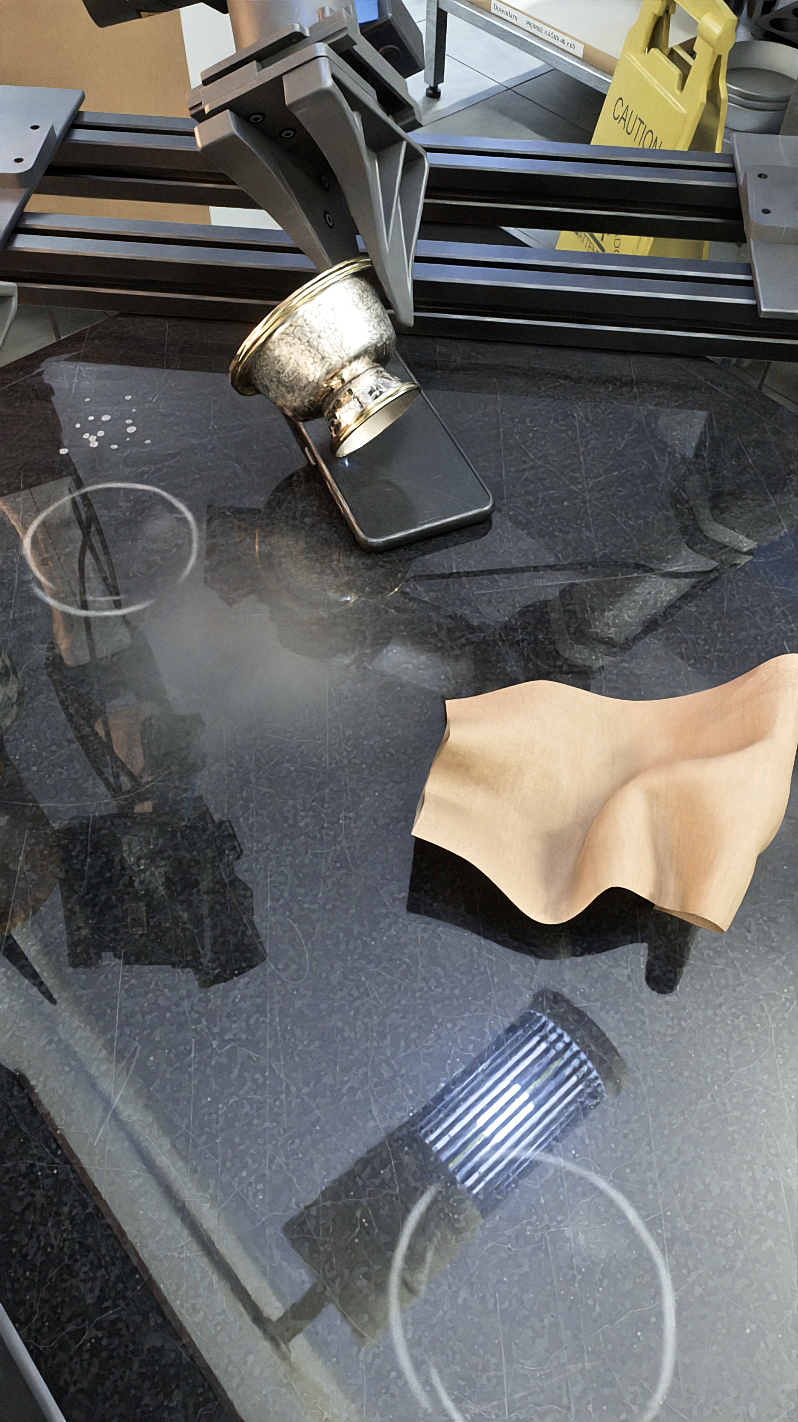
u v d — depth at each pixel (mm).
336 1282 331
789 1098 365
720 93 1525
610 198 646
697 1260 336
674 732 440
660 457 551
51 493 530
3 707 455
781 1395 315
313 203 459
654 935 399
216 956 392
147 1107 361
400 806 429
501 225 670
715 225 654
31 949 392
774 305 552
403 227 480
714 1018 381
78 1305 326
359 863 414
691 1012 382
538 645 478
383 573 502
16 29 1479
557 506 529
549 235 2238
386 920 401
